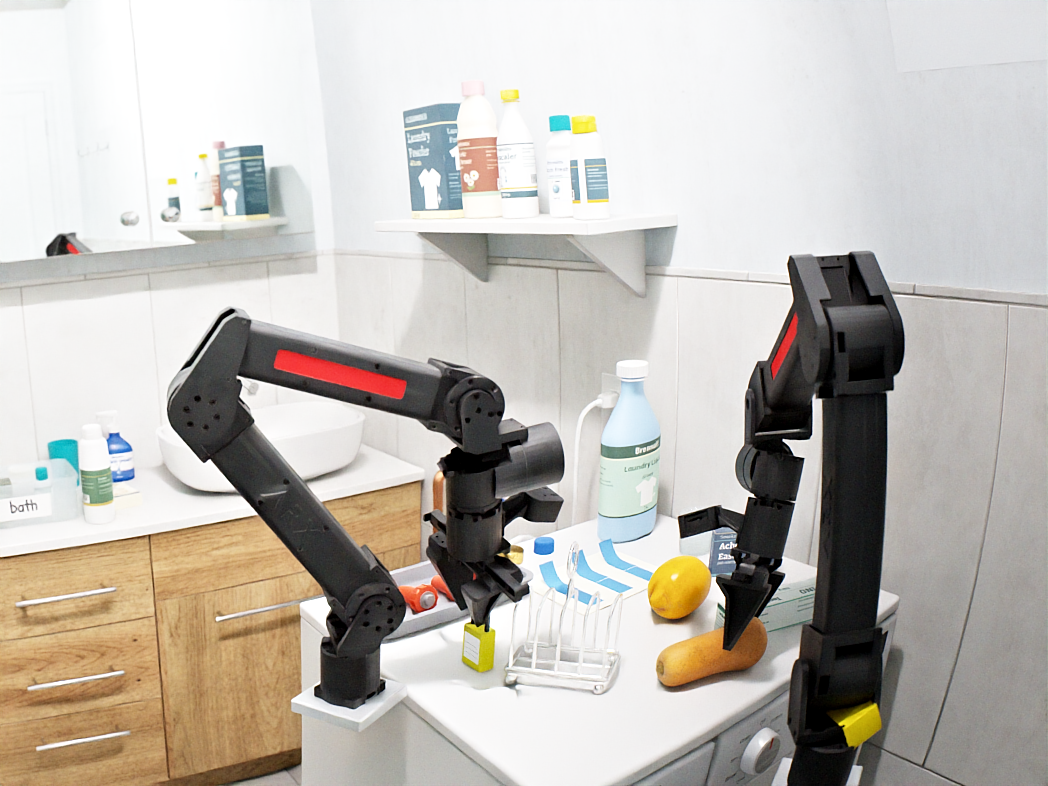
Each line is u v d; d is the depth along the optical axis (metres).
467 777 0.778
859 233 0.893
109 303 2.275
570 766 0.692
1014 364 0.648
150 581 1.904
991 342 0.684
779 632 0.804
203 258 2.327
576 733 0.742
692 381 1.225
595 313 1.447
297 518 0.850
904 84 0.786
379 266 2.178
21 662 1.851
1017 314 0.643
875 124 0.844
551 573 1.091
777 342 0.719
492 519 0.849
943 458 0.756
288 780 2.032
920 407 0.798
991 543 0.665
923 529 0.780
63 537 1.851
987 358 0.691
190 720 1.946
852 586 0.515
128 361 2.293
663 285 1.277
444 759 0.821
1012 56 0.610
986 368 0.692
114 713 1.904
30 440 2.249
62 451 2.171
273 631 1.977
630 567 1.075
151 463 2.321
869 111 0.850
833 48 0.891
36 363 2.243
